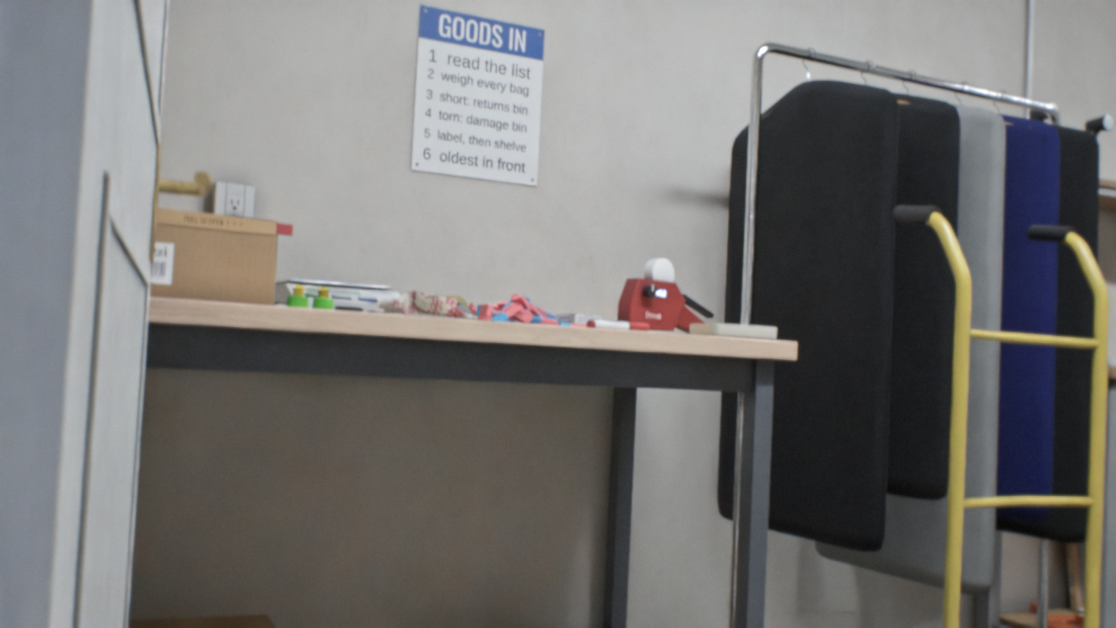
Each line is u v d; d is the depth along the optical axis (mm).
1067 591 3254
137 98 839
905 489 2296
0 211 466
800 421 2352
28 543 466
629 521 2500
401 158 2344
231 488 2169
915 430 2284
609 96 2579
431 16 2378
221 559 2158
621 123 2593
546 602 2477
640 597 2589
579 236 2535
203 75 2162
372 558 2296
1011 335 1916
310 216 2252
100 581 774
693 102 2687
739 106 2749
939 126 2290
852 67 2478
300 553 2228
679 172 2664
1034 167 2427
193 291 1639
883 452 2148
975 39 3129
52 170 473
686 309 2187
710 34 2714
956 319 1842
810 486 2311
